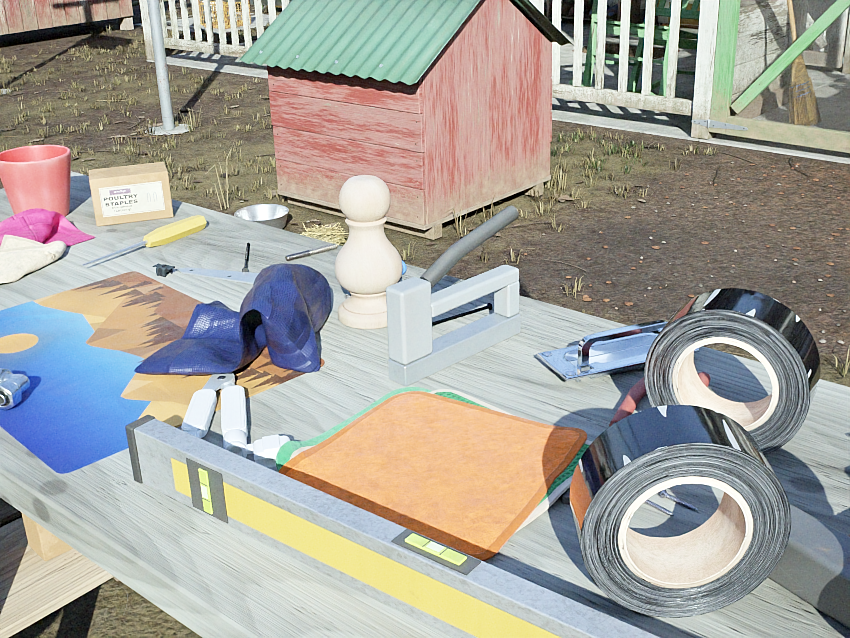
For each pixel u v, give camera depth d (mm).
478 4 3534
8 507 1945
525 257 3478
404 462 835
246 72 6957
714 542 672
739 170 4393
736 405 865
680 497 792
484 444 857
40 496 821
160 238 1370
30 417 938
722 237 3608
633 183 4261
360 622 670
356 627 666
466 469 822
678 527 756
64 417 936
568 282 3258
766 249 3484
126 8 9161
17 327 1131
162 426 813
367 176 1077
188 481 786
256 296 973
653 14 4888
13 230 1374
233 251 1349
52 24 8658
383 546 665
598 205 3992
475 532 743
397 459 839
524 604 603
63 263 1326
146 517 788
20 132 5514
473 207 3797
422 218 3596
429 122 3486
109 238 1414
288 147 3943
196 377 1004
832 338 2815
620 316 2998
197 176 4560
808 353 796
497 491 791
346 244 1096
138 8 10884
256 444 844
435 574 642
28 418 936
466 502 779
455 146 3627
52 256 1315
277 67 3836
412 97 3440
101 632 1795
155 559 739
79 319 1147
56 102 6252
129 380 1002
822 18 4335
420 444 860
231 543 754
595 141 4933
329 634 660
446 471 820
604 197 4086
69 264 1322
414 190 3578
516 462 829
